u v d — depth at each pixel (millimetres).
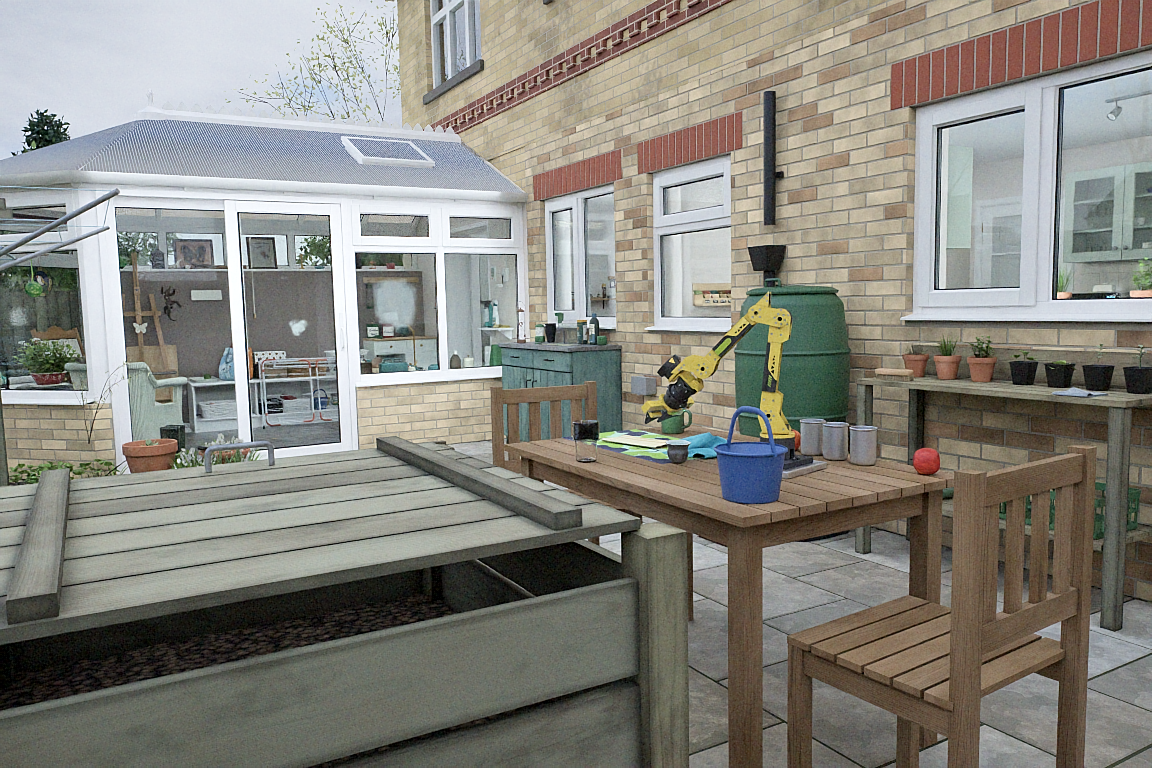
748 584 1904
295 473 1651
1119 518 2961
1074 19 3378
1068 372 3359
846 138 4413
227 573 1030
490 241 7519
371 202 6986
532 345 6655
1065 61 3419
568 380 6233
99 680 1628
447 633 1091
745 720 1931
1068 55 3407
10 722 859
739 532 1898
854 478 2195
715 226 5450
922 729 2258
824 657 1810
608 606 1212
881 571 3725
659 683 1238
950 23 3851
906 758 2133
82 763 894
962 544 1527
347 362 6970
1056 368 3363
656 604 1225
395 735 1066
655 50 5783
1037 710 2451
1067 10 3399
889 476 2210
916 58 4020
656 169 5868
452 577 1967
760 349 4202
